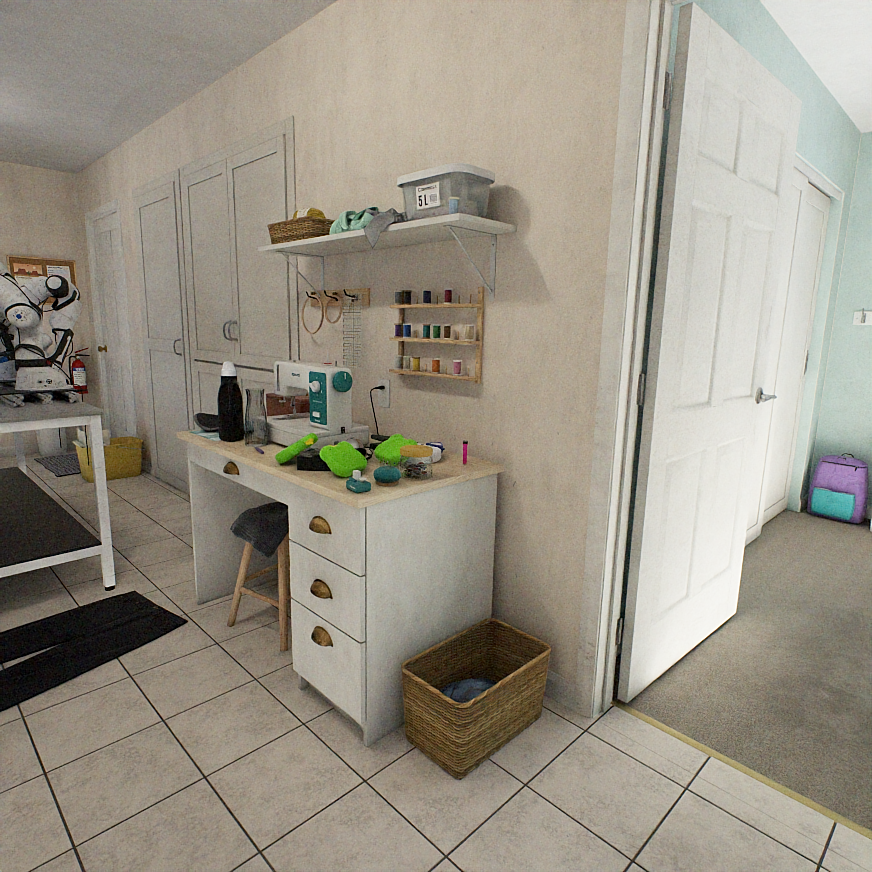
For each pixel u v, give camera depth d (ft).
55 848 4.247
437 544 5.602
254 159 9.131
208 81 9.890
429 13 6.263
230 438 6.900
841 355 12.373
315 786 4.870
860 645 7.275
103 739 5.361
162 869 4.104
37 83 10.132
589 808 4.708
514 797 4.801
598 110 5.014
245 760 5.142
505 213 5.850
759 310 6.908
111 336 16.108
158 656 6.704
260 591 8.382
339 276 7.988
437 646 5.638
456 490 5.683
